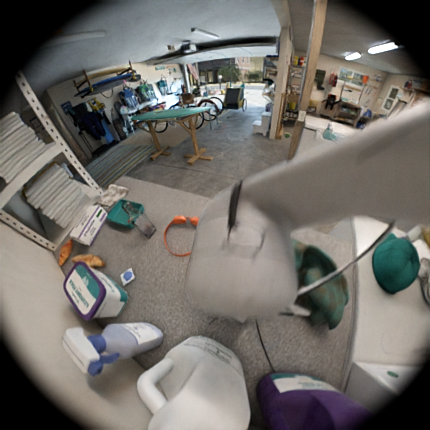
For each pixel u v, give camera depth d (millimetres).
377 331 226
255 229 87
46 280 275
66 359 124
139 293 370
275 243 85
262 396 169
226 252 81
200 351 195
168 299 360
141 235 497
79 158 3783
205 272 79
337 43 1557
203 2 782
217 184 2003
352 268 358
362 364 177
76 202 603
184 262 427
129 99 3697
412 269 223
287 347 265
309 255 349
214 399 97
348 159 57
